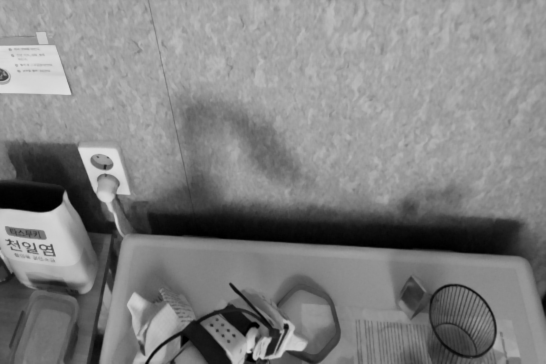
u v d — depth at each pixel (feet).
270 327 2.267
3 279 3.516
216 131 3.065
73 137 3.281
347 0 2.436
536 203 3.026
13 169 3.564
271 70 2.742
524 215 3.099
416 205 3.185
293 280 3.068
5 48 2.920
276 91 2.820
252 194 3.350
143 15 2.656
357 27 2.513
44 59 2.923
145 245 3.332
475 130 2.777
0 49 2.930
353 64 2.643
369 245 3.480
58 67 2.941
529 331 2.739
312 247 3.171
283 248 3.189
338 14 2.487
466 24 2.418
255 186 3.300
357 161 3.040
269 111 2.912
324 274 3.061
